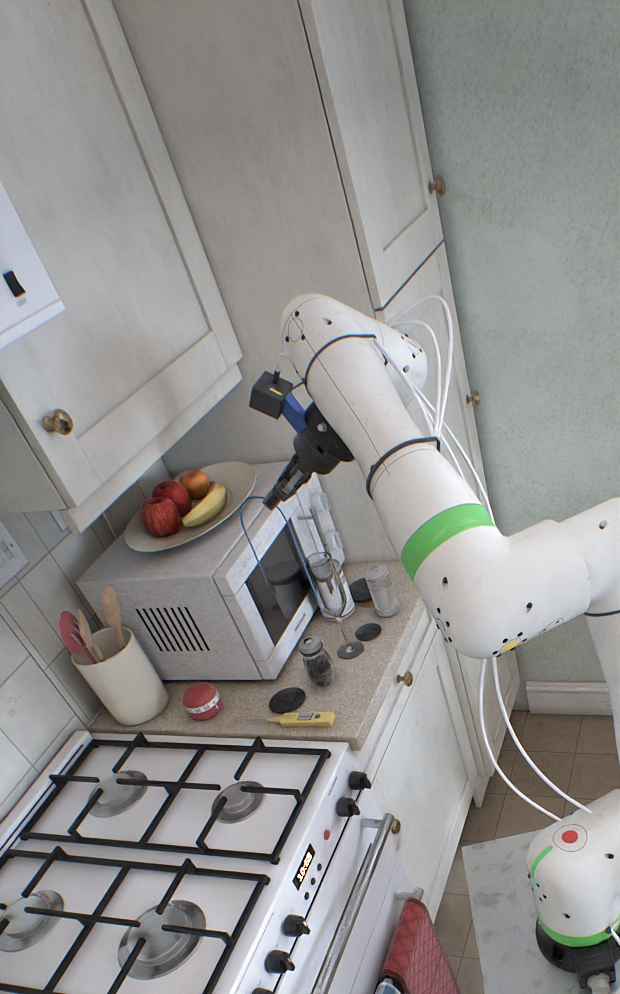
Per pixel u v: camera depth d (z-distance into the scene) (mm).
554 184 1552
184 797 1367
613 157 1498
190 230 1330
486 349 1822
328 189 1254
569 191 1555
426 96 1496
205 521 1470
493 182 1574
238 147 1240
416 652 1764
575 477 2009
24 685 1404
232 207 1308
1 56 979
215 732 1464
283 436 1610
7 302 822
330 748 1381
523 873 1337
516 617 872
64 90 1074
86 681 1545
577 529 898
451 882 2243
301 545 1597
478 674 2116
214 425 1629
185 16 1132
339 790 1357
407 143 1460
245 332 1464
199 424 1636
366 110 1290
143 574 1403
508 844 1388
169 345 1306
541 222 1606
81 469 1128
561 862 1034
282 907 1188
